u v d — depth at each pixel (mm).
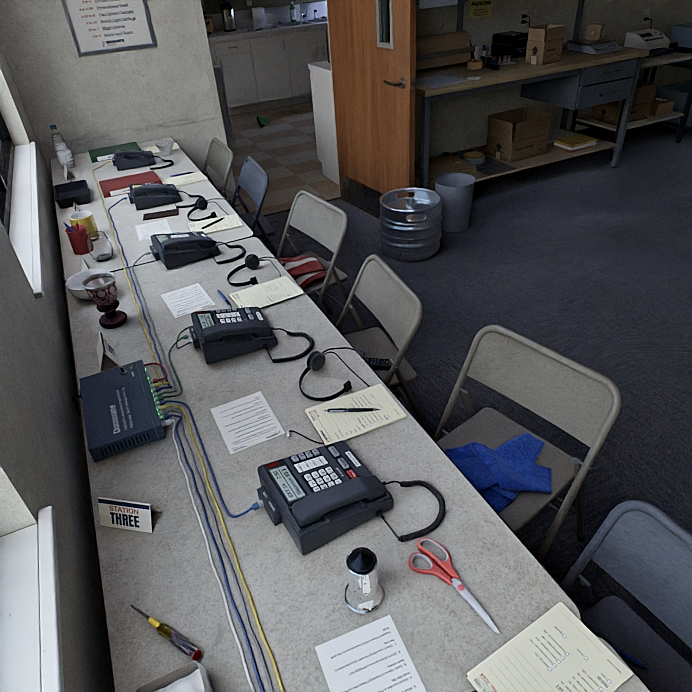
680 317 2887
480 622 943
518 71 3844
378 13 3310
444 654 905
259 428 1361
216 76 5736
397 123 3542
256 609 988
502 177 4704
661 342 2727
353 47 3643
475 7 4208
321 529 1048
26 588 819
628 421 2310
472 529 1092
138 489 1231
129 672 915
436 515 1124
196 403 1455
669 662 1157
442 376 2626
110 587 1042
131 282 2029
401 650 914
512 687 852
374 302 2040
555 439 2256
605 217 3930
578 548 1854
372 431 1329
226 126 6038
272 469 1161
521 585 992
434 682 872
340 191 4481
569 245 3620
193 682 863
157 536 1127
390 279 1973
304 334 1662
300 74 7199
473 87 3686
